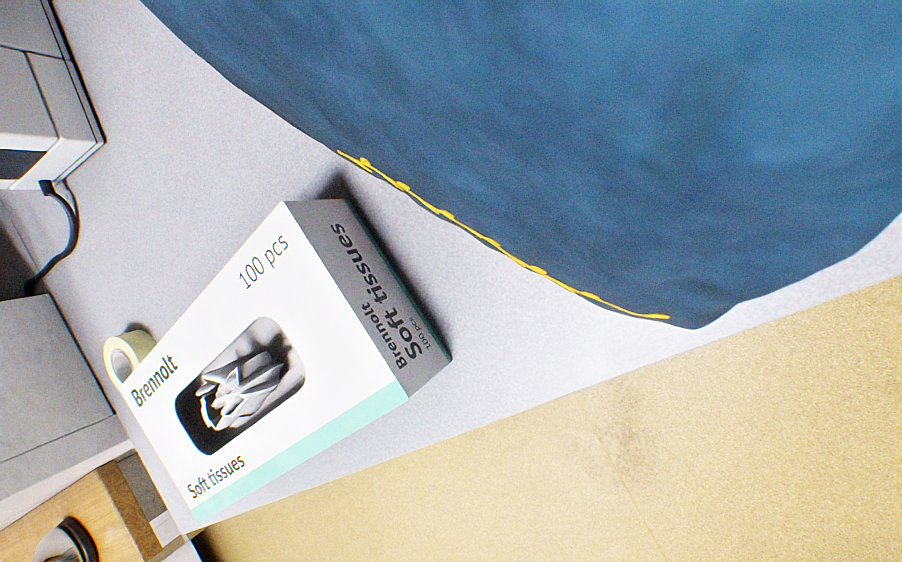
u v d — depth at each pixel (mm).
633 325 197
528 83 50
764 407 843
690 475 931
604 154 53
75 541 578
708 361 867
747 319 178
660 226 58
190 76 280
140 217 335
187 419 322
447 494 1231
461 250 225
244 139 272
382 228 243
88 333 409
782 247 59
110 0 295
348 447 294
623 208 60
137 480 679
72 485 577
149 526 558
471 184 90
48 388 390
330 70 84
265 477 258
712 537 941
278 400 272
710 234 56
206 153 289
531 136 59
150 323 361
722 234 56
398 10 53
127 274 360
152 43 287
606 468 1010
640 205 57
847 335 762
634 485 990
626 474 992
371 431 282
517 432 1089
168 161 307
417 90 69
